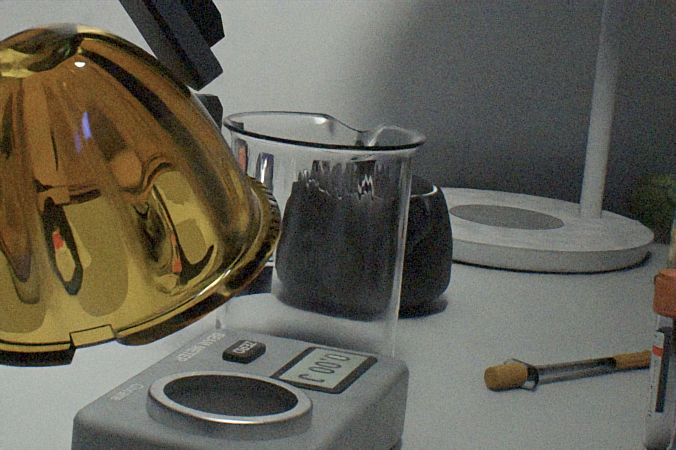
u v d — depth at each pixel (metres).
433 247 0.935
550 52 1.323
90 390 0.769
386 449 0.699
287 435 0.618
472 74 1.338
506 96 1.333
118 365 0.810
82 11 1.409
